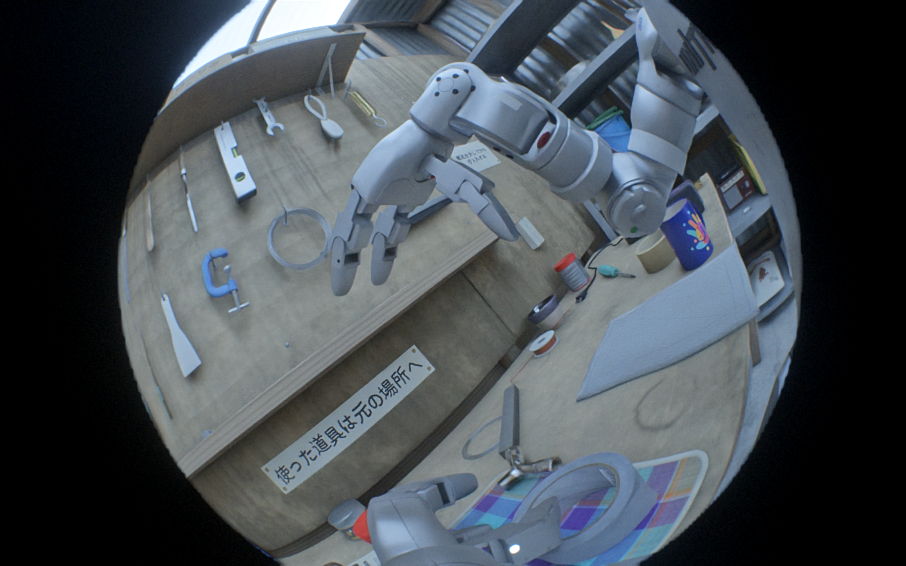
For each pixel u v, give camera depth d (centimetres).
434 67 128.6
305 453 46.8
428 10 149.2
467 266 85.2
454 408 66.5
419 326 71.4
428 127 23.3
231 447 38.1
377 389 60.5
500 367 84.0
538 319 75.5
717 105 10.2
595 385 39.8
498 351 78.5
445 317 75.6
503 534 11.0
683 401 22.8
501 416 54.3
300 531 35.4
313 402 52.8
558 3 95.5
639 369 34.2
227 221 54.2
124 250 27.0
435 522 11.1
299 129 73.5
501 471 36.7
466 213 89.1
